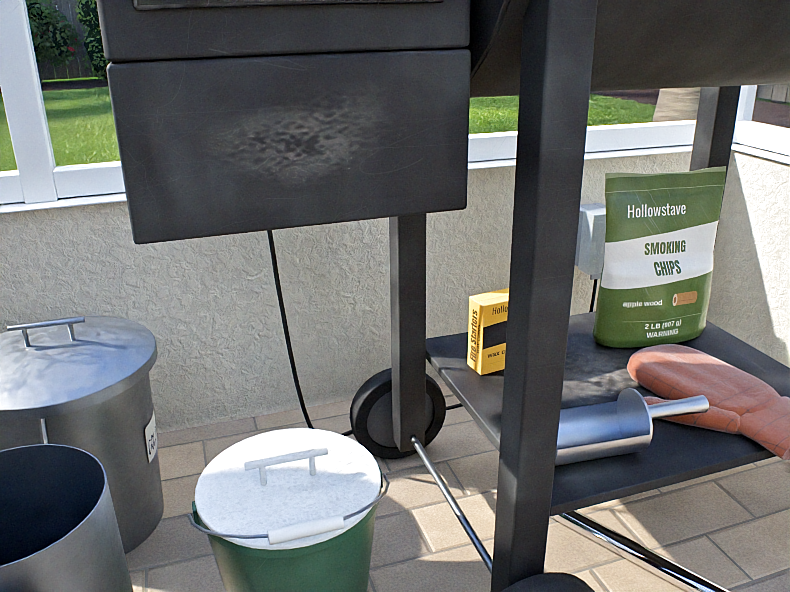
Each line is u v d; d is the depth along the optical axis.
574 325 1.128
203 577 0.946
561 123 0.556
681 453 0.801
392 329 1.058
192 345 1.233
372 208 0.588
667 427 0.851
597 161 1.351
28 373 0.870
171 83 0.503
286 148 0.547
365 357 1.353
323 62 0.531
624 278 1.002
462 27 0.554
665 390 0.903
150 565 0.967
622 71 0.665
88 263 1.123
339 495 0.795
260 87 0.523
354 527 0.756
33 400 0.832
